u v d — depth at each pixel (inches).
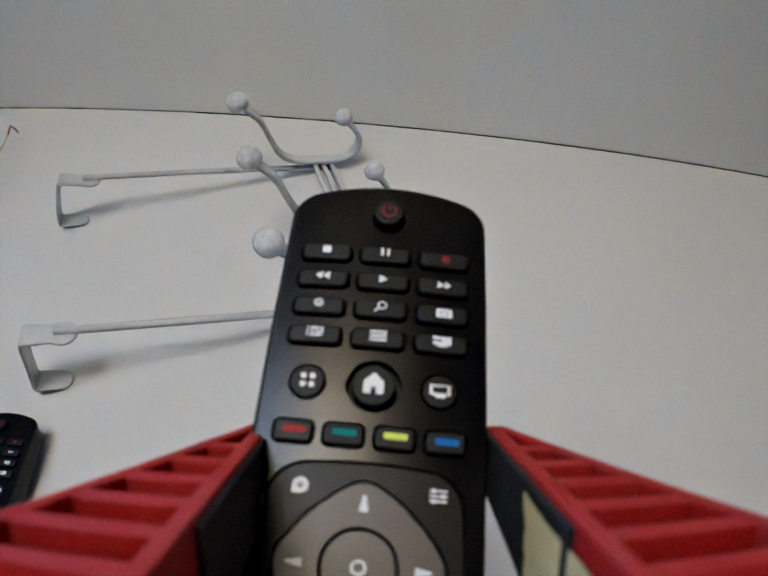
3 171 22.84
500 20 19.43
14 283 17.61
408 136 22.97
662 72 19.15
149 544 2.34
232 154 22.51
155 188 21.07
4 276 17.88
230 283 17.24
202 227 19.24
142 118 25.28
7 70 25.85
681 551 2.52
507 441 4.50
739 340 14.95
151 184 21.28
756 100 18.76
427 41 20.66
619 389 14.04
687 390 13.89
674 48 18.42
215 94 24.43
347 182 20.78
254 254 18.14
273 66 22.85
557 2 18.46
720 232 18.28
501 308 16.16
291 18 21.19
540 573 3.09
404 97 22.53
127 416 13.91
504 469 4.17
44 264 18.22
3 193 21.56
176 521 2.64
